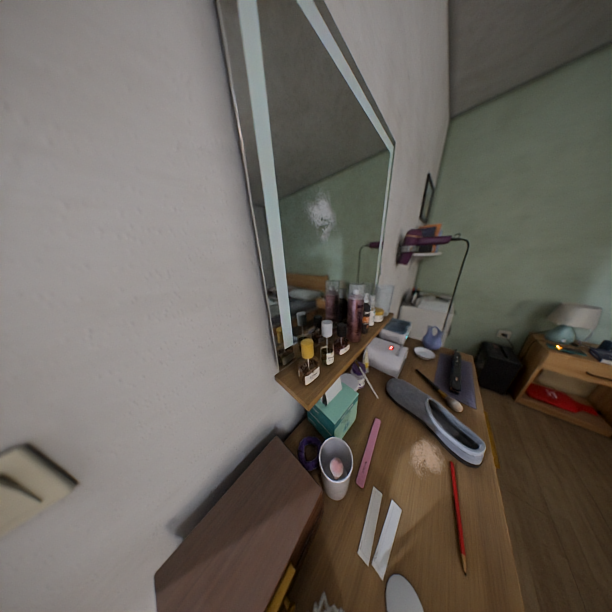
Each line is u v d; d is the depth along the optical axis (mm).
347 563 252
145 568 233
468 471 353
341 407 394
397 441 413
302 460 367
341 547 266
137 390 183
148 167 153
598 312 981
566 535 667
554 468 871
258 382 322
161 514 233
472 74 959
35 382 132
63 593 173
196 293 206
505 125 1116
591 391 1175
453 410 489
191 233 189
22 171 111
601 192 961
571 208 1040
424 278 1729
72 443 155
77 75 118
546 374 1302
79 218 131
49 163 117
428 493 323
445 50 795
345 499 318
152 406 197
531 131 1056
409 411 478
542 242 1154
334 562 253
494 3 685
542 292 1219
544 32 782
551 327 1239
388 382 562
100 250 143
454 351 776
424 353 761
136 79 138
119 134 137
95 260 142
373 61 380
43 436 141
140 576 230
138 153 147
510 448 965
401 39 455
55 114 115
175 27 148
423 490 327
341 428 399
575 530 679
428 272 1687
